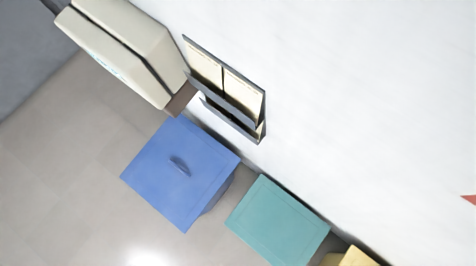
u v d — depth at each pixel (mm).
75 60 2397
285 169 1098
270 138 825
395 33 229
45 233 2112
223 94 693
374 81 297
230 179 1849
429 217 518
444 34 203
